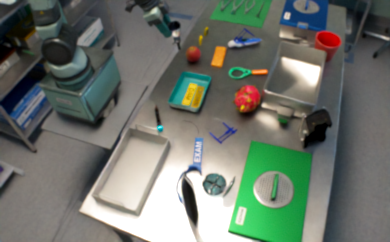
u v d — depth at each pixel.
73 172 1.956
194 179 0.936
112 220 0.860
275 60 1.197
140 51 2.708
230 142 1.017
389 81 2.377
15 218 1.755
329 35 1.235
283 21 1.288
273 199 0.849
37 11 0.893
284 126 1.050
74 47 1.038
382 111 2.182
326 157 0.965
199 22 1.455
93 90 1.149
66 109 1.193
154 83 2.444
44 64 2.063
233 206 0.876
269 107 1.092
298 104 1.024
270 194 0.871
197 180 0.934
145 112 1.112
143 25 2.963
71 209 1.791
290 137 1.020
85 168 1.973
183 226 0.844
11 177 1.939
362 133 2.065
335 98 1.122
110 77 1.249
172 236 0.827
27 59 1.863
